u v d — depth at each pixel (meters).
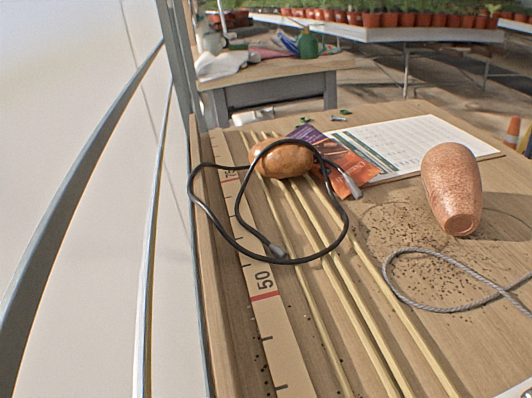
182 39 0.966
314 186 0.491
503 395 0.180
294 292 0.349
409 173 0.505
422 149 0.564
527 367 0.247
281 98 1.263
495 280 0.327
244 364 0.289
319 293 0.345
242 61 1.067
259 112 1.796
